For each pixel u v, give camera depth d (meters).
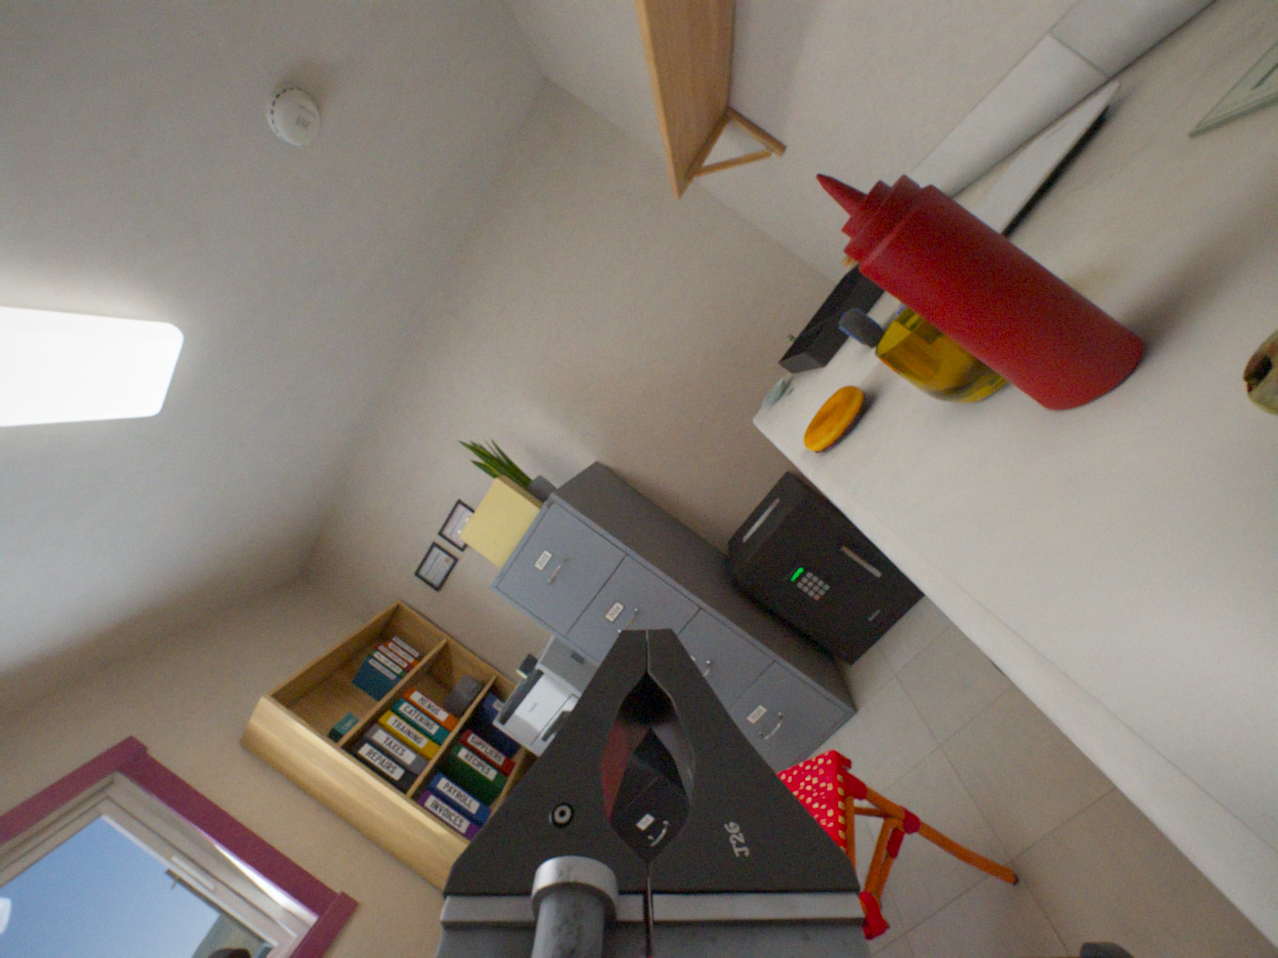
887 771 1.292
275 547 2.238
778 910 0.084
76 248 0.946
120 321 1.047
